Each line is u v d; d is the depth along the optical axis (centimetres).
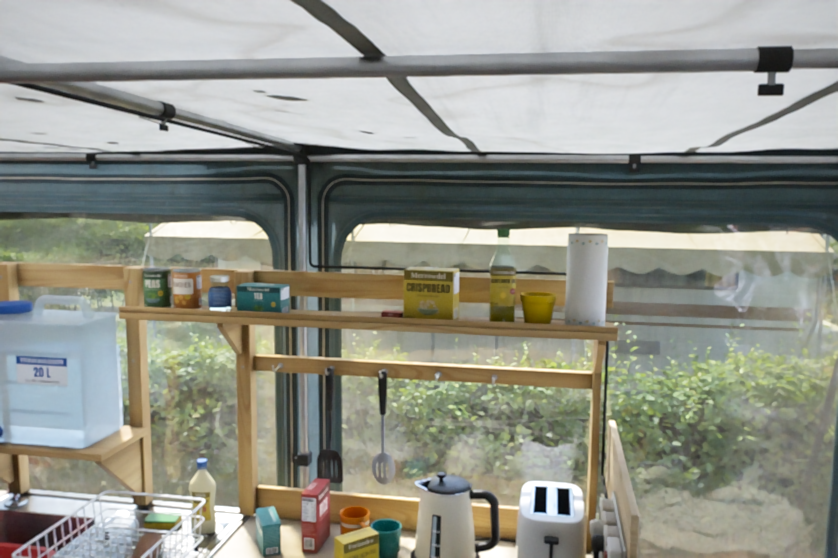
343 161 205.0
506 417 429.9
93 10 65.8
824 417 233.6
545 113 110.4
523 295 184.9
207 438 457.2
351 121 134.0
